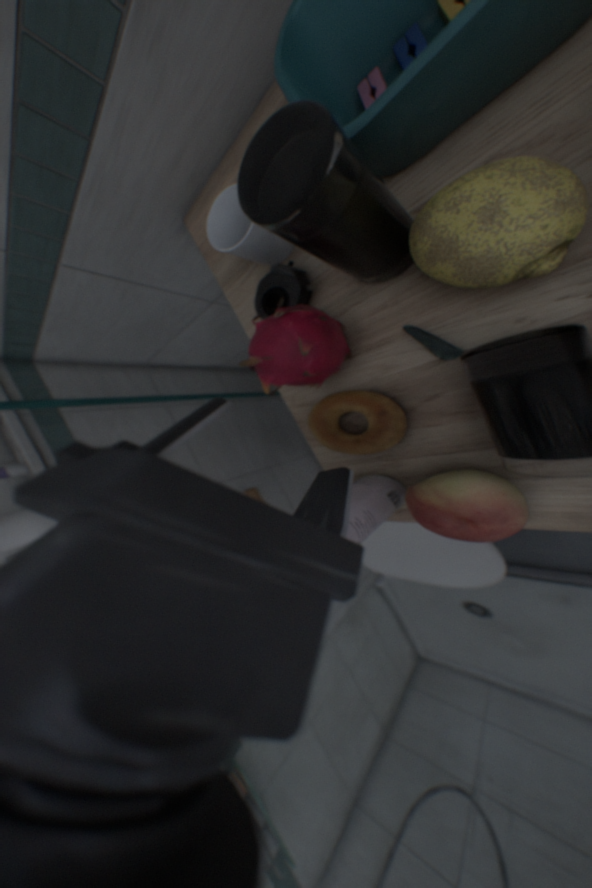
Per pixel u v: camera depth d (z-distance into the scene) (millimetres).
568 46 149
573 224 139
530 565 1052
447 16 161
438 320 226
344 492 137
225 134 275
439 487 212
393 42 179
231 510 80
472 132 181
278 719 60
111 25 193
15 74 207
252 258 279
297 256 281
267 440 1067
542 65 156
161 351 768
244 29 209
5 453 710
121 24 195
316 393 322
